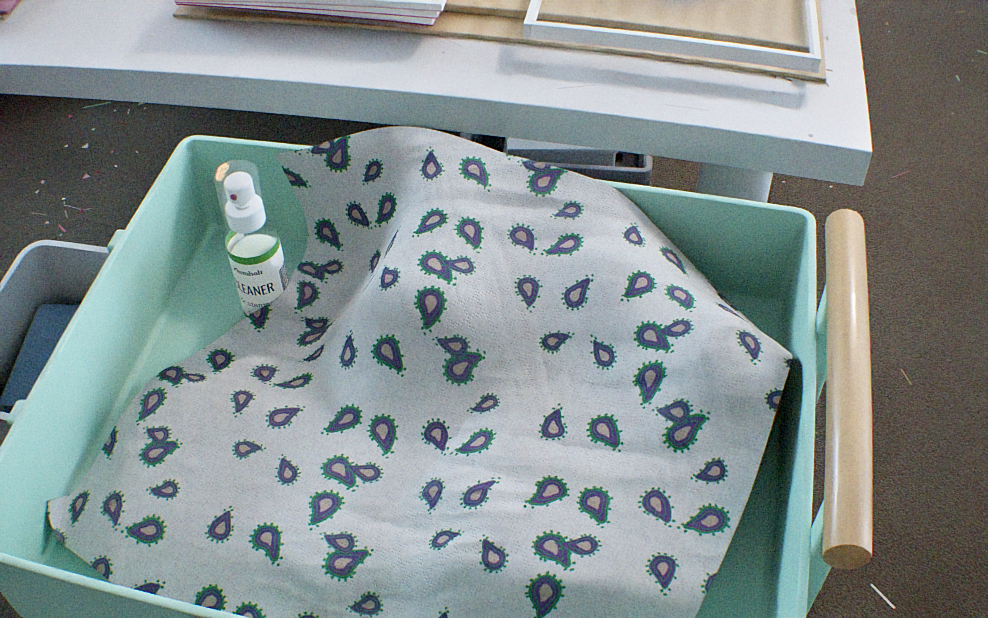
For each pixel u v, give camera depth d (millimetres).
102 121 1996
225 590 549
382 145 673
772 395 554
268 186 717
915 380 1524
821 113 668
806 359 561
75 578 479
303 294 683
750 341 570
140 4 782
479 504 554
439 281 611
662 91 684
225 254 737
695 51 685
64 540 573
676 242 676
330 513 571
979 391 1505
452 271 616
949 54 2102
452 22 737
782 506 565
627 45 693
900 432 1462
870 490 442
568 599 522
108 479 594
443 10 746
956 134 1916
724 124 660
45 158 1928
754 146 661
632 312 598
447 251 624
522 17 737
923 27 2171
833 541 425
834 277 526
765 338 580
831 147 647
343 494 581
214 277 723
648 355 584
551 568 526
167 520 569
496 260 631
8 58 744
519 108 681
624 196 653
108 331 628
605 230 635
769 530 580
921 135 1913
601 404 587
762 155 665
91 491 594
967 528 1350
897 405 1495
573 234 636
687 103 675
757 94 682
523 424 586
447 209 645
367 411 610
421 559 547
